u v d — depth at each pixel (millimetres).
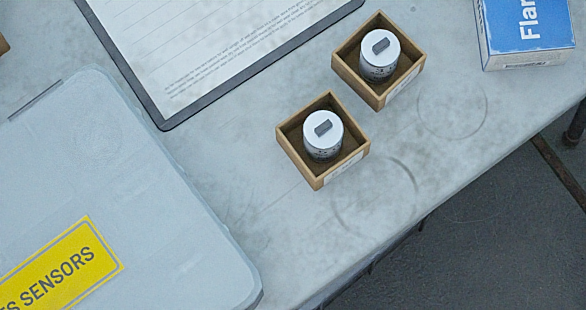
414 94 1259
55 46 1270
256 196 1238
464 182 1244
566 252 1973
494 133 1250
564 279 1965
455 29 1272
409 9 1277
